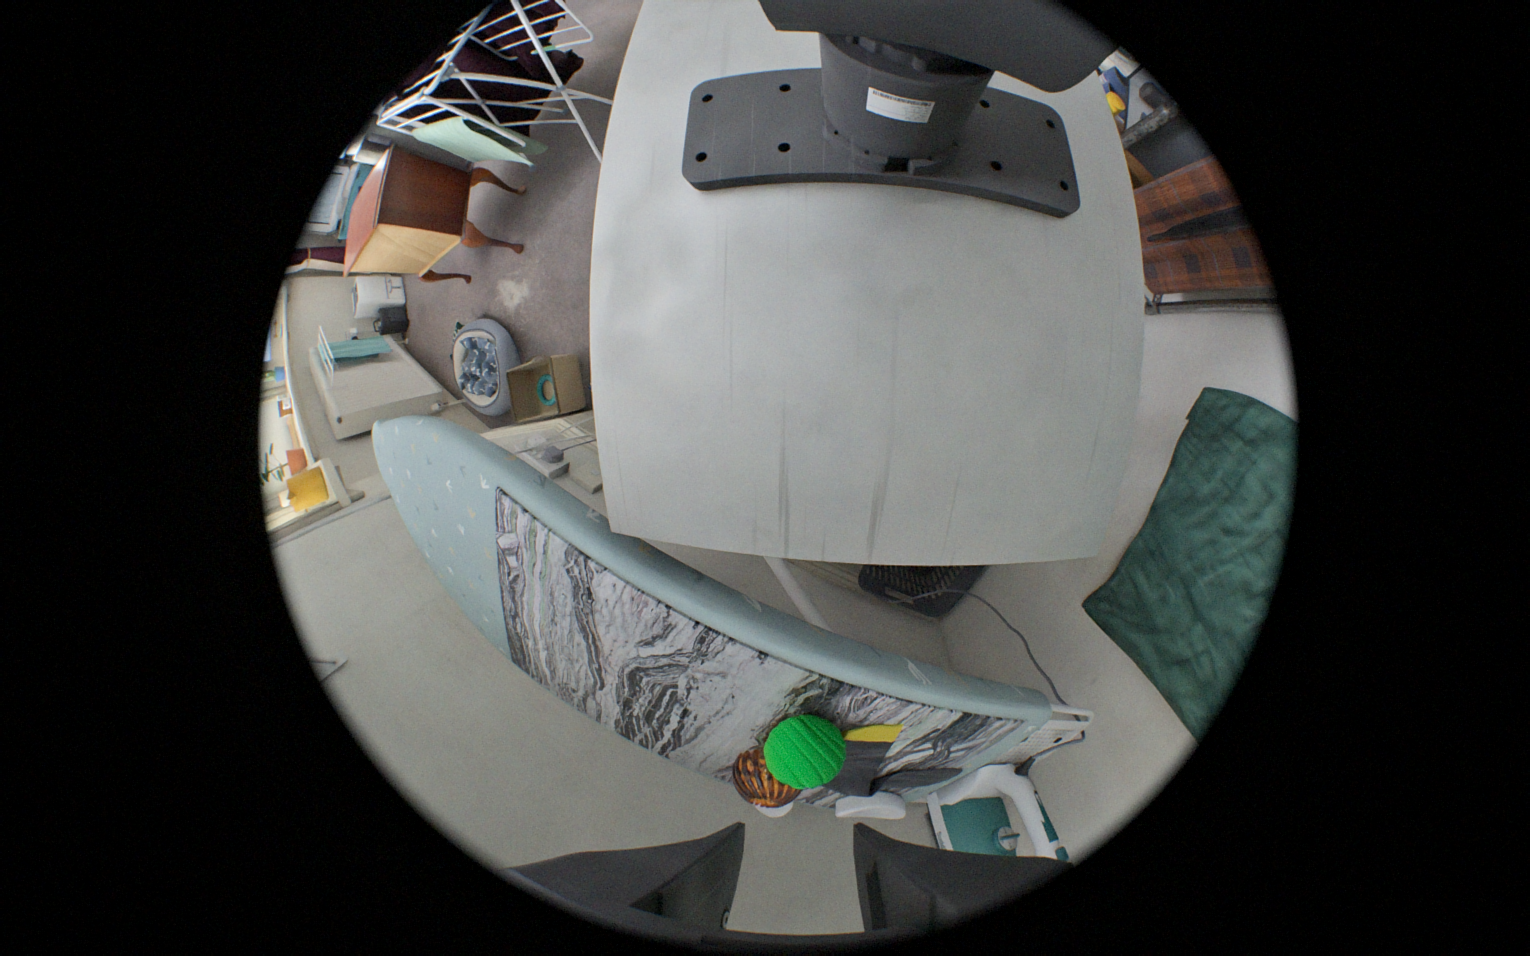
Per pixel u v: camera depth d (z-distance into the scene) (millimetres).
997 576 780
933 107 68
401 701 164
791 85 107
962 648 746
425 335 1251
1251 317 181
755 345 153
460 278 1121
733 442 167
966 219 122
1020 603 643
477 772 166
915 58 52
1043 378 134
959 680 219
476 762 176
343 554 231
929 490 157
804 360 151
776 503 171
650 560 220
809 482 166
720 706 236
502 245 939
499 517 224
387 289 1075
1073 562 545
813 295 143
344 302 856
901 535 165
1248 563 127
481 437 237
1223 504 199
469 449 219
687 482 176
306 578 142
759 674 215
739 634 210
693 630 212
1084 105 81
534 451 744
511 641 284
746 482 171
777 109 112
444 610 322
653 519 186
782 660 210
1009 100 89
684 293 152
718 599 217
